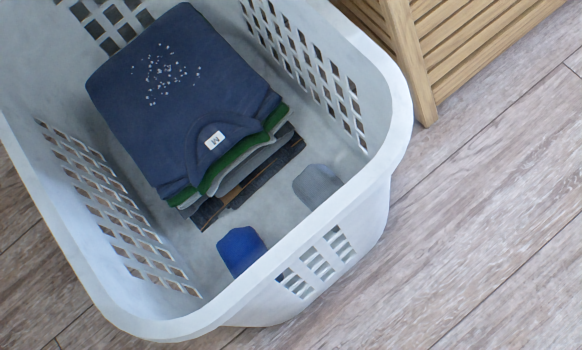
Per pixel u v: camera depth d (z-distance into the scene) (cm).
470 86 104.8
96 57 100.4
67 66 97.0
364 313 90.7
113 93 93.0
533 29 108.5
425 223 95.7
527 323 88.7
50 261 96.4
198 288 90.4
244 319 77.2
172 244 95.7
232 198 95.6
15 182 102.9
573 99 102.6
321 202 91.9
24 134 77.9
